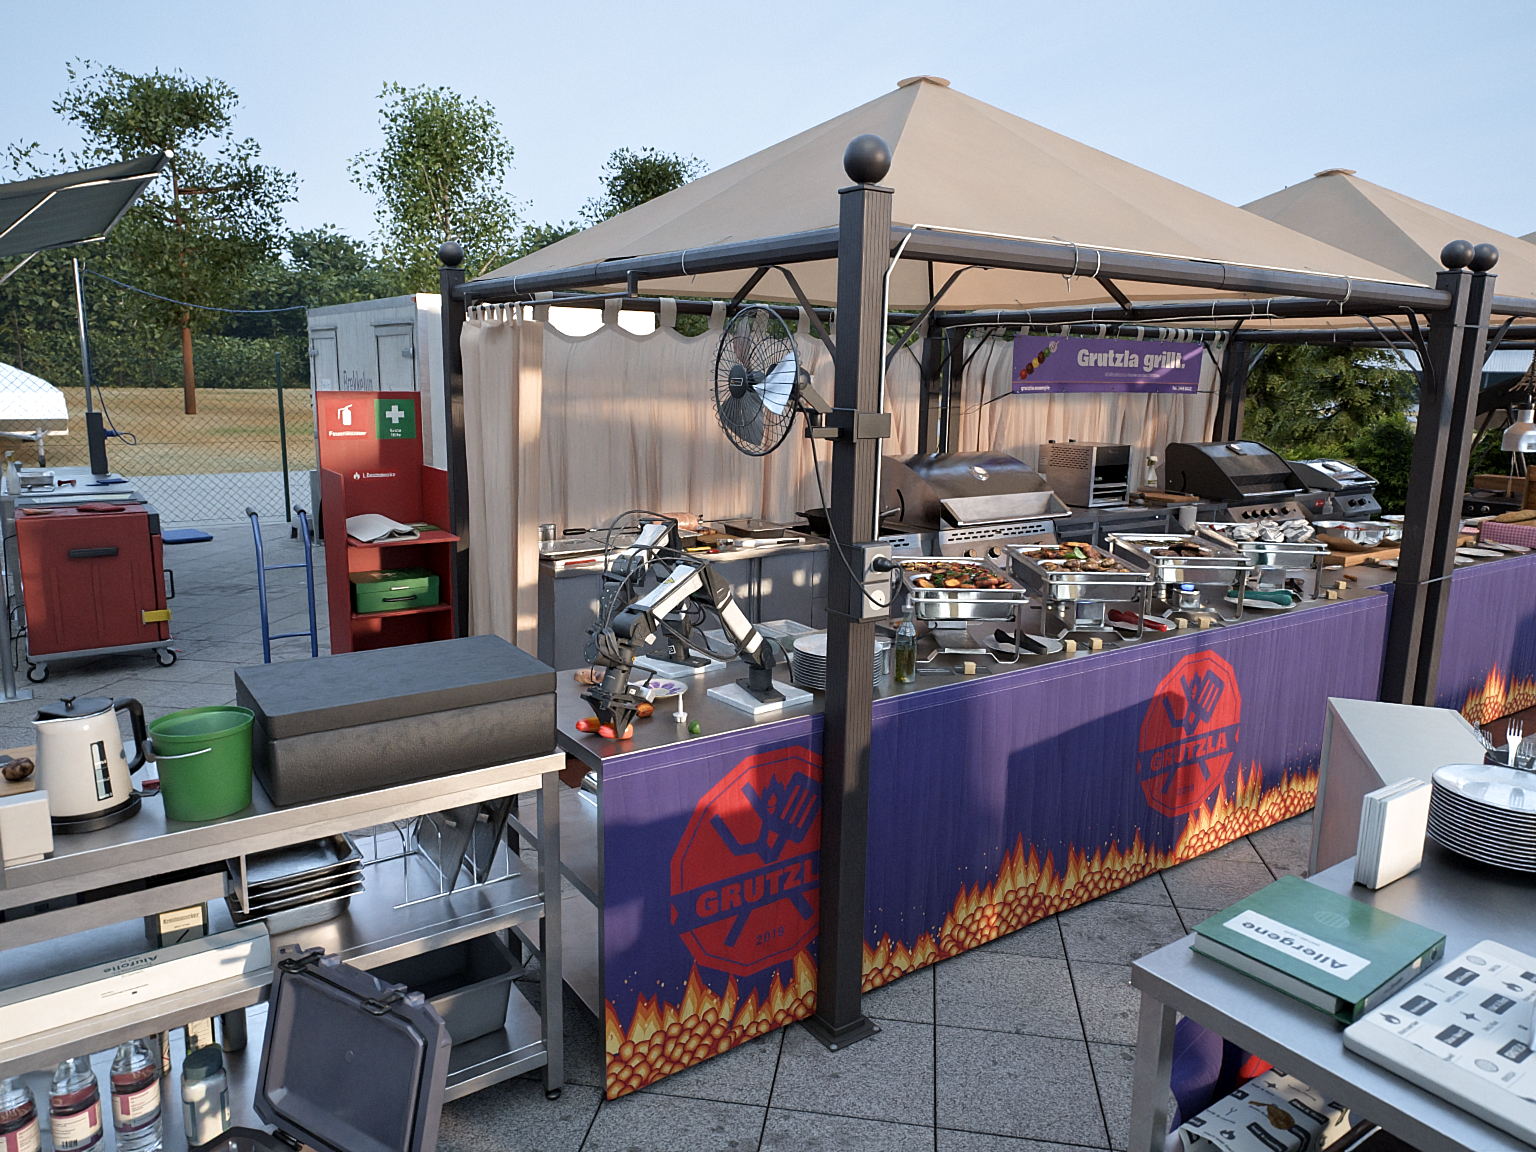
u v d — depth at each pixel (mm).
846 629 2612
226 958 2133
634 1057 2543
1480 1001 1540
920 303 6294
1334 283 3652
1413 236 5073
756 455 2398
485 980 2530
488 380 4195
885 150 2421
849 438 2512
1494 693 5442
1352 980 1557
